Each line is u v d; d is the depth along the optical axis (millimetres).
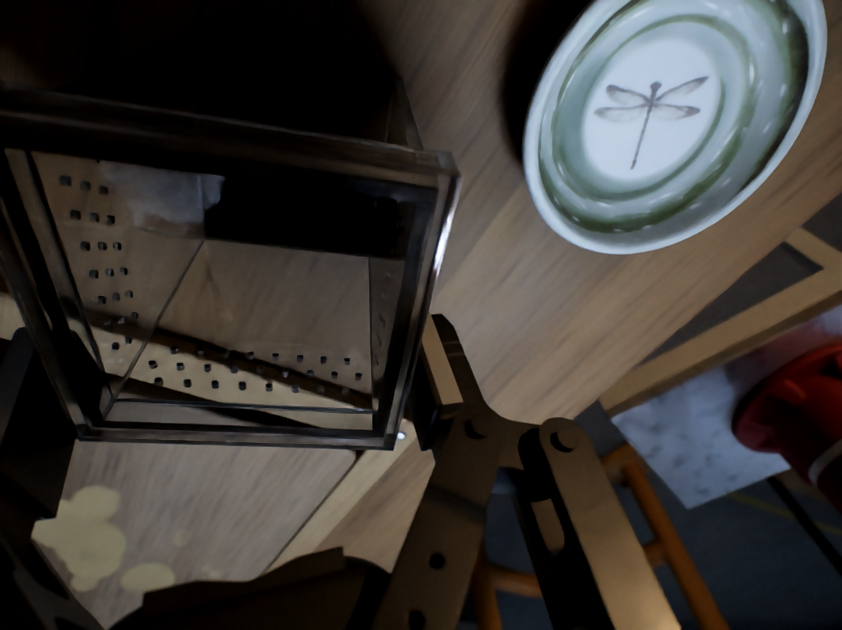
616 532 86
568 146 162
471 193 180
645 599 79
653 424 577
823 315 481
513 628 3163
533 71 154
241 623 69
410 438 260
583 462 95
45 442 92
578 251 202
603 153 166
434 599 70
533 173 153
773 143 157
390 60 148
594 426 1747
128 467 243
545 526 105
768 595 3242
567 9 144
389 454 268
